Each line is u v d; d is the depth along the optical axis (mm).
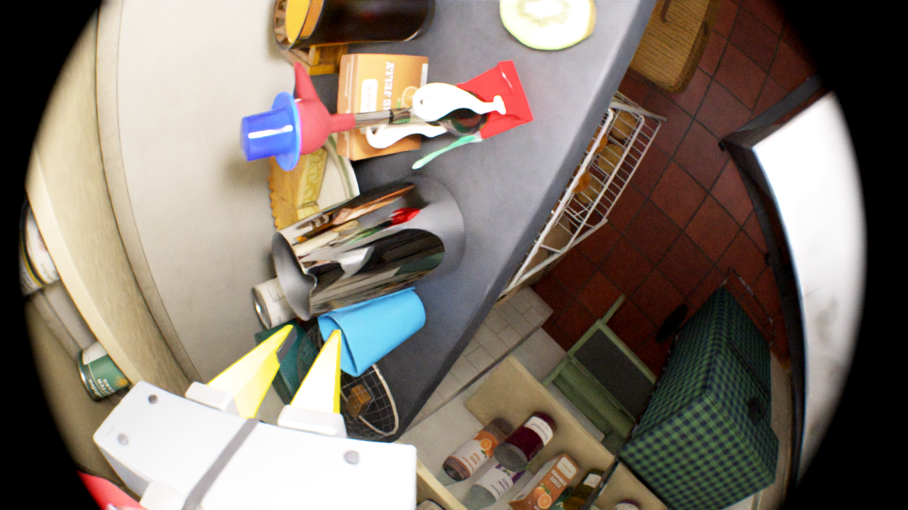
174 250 475
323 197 458
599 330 928
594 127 223
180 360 602
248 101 422
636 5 143
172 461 73
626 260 1037
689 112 733
